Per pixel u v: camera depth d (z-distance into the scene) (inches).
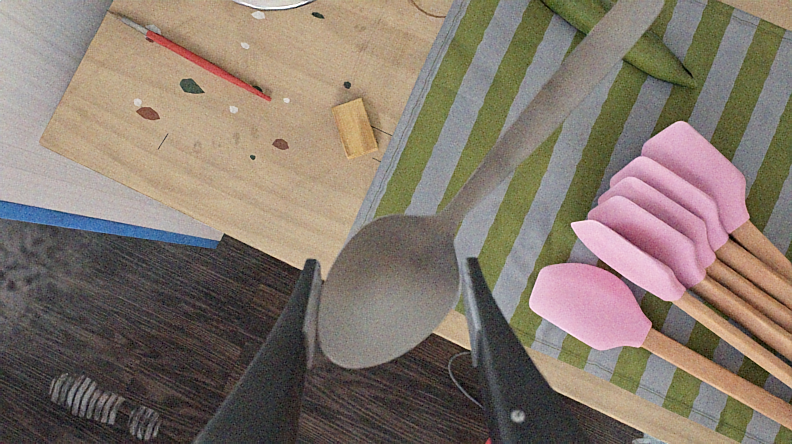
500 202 20.37
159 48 21.65
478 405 50.08
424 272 7.92
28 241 53.51
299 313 6.45
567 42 20.94
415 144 20.77
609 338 19.13
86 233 53.35
